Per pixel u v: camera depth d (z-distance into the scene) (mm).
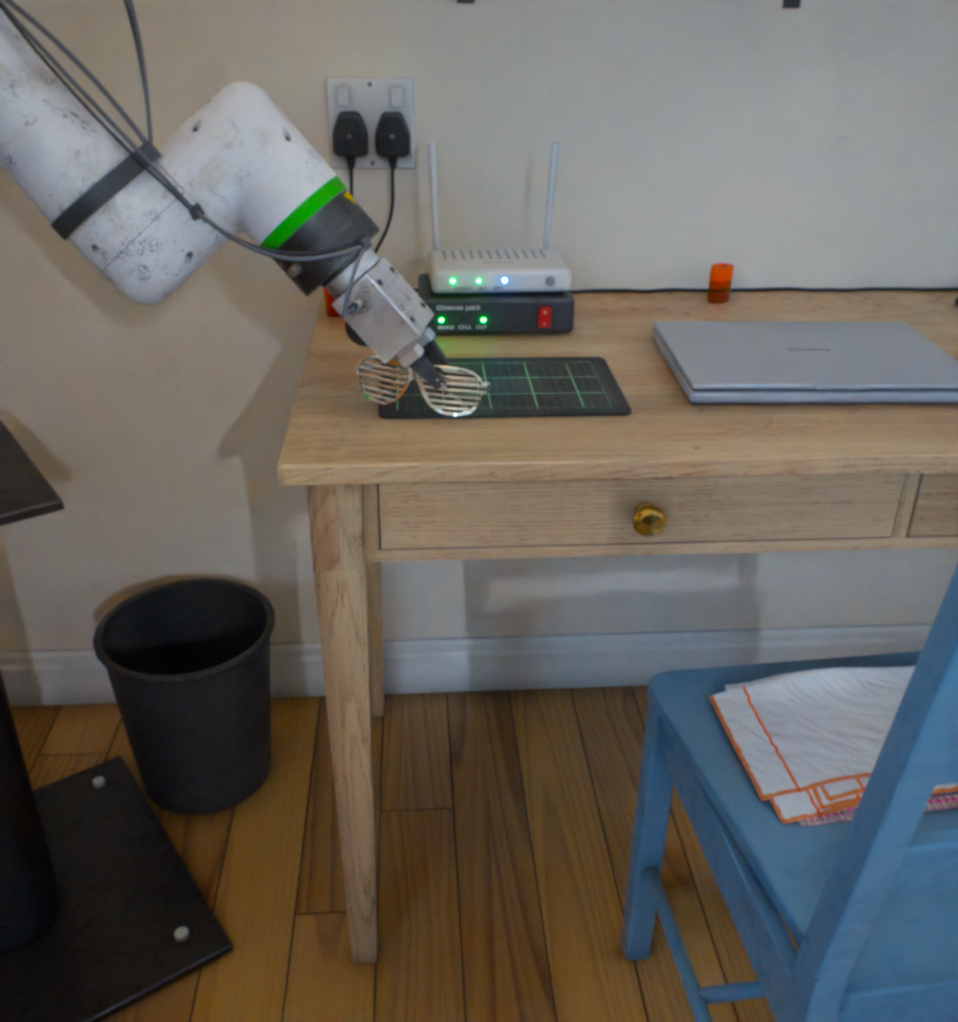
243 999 1263
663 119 1393
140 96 1331
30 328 1467
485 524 1019
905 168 1448
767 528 1045
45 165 870
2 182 1370
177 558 1665
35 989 1257
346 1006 1256
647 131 1399
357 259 927
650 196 1441
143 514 1622
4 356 1484
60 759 1646
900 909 855
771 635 1816
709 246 1482
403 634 1770
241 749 1509
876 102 1402
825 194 1458
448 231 1444
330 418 1033
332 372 1154
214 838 1499
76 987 1260
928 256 1513
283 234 935
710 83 1375
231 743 1488
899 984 790
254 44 1312
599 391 1103
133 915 1359
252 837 1502
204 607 1617
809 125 1410
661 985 1289
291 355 1514
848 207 1469
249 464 1594
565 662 1805
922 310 1411
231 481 1606
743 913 913
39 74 867
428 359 1006
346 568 1015
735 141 1413
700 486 1016
